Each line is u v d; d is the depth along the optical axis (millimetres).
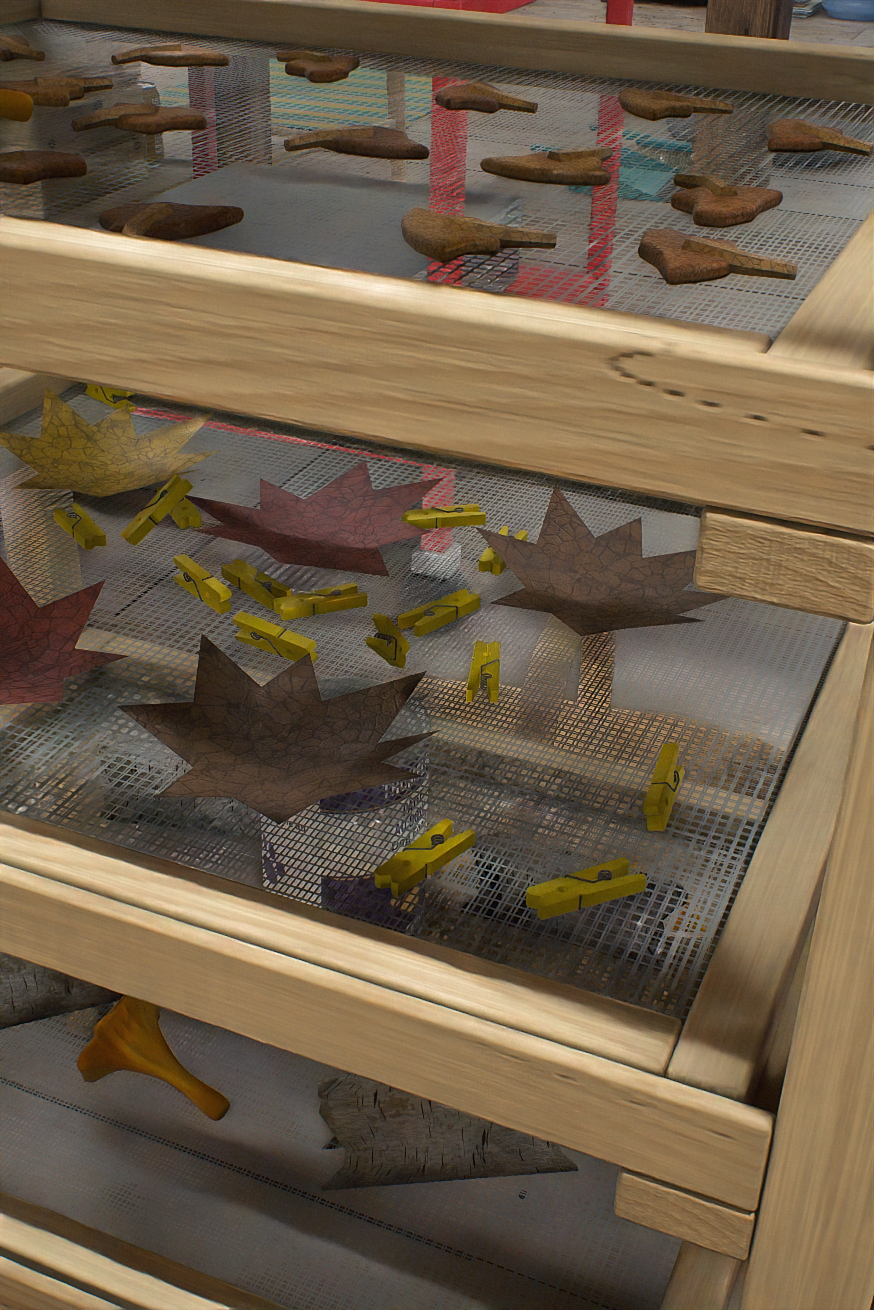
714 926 446
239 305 307
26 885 420
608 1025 386
